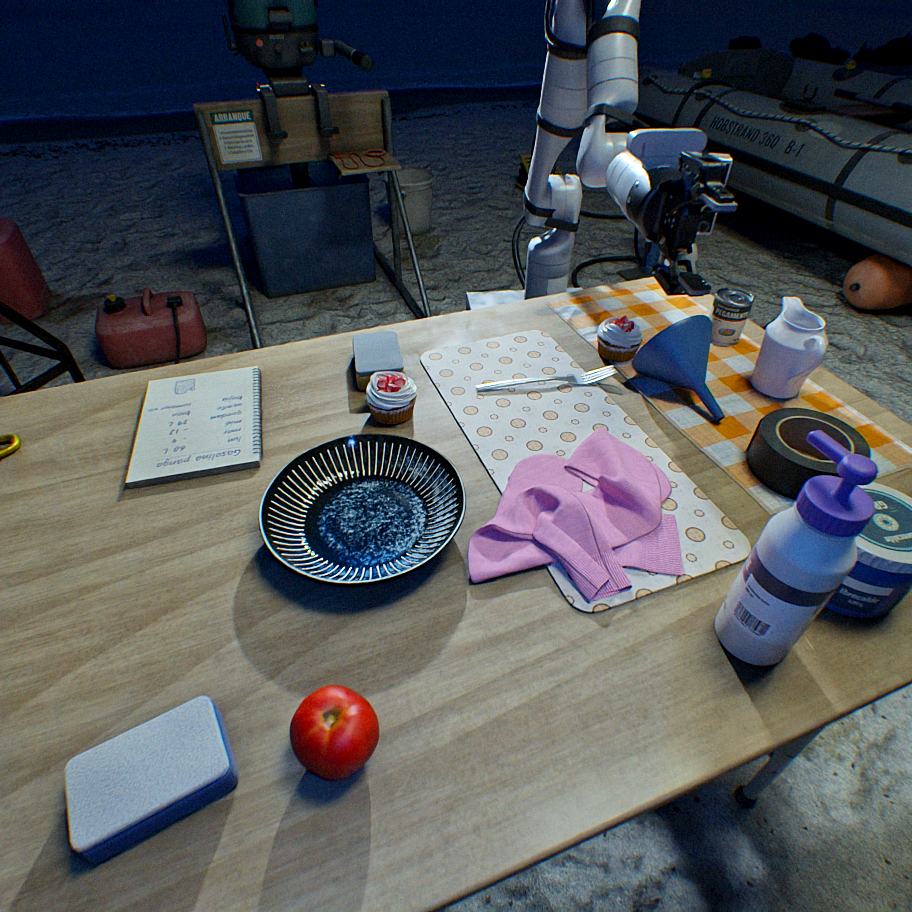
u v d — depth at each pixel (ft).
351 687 1.578
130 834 1.260
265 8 6.477
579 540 1.895
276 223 7.968
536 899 3.221
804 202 8.337
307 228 8.163
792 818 3.518
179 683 1.584
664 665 1.627
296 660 1.637
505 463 2.242
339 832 1.319
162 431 2.344
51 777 1.402
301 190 7.792
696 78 10.483
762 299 8.667
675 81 10.517
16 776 1.403
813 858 3.362
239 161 7.125
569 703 1.545
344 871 1.263
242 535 1.981
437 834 1.317
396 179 7.688
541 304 3.243
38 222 11.050
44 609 1.758
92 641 1.678
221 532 1.991
